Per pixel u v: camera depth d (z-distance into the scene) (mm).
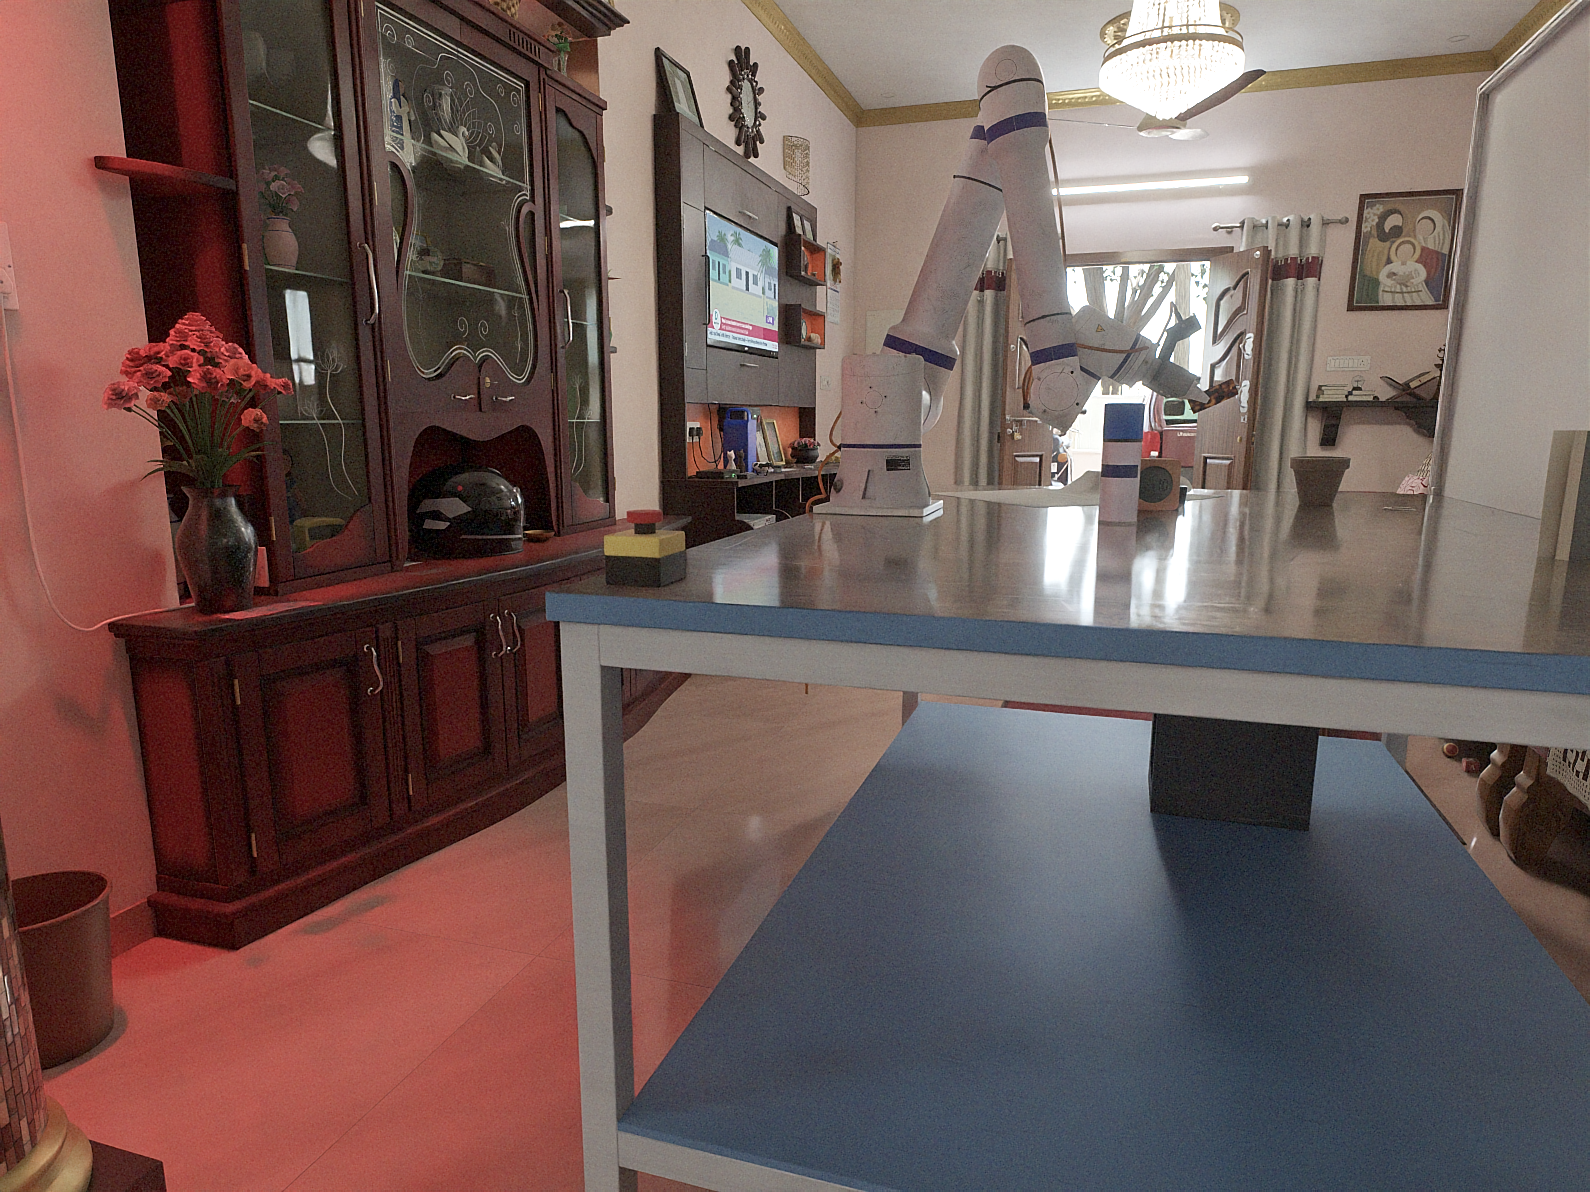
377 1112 1536
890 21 5259
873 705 3712
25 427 1765
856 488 1910
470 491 2766
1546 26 1886
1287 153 6119
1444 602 1000
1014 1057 1292
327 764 2159
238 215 2050
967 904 1698
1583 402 1679
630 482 3985
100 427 1895
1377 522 1768
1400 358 6133
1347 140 6012
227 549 1978
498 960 1966
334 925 2101
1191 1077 1253
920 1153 1123
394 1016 1782
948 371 2072
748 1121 1174
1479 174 2268
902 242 6917
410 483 3134
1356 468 6316
